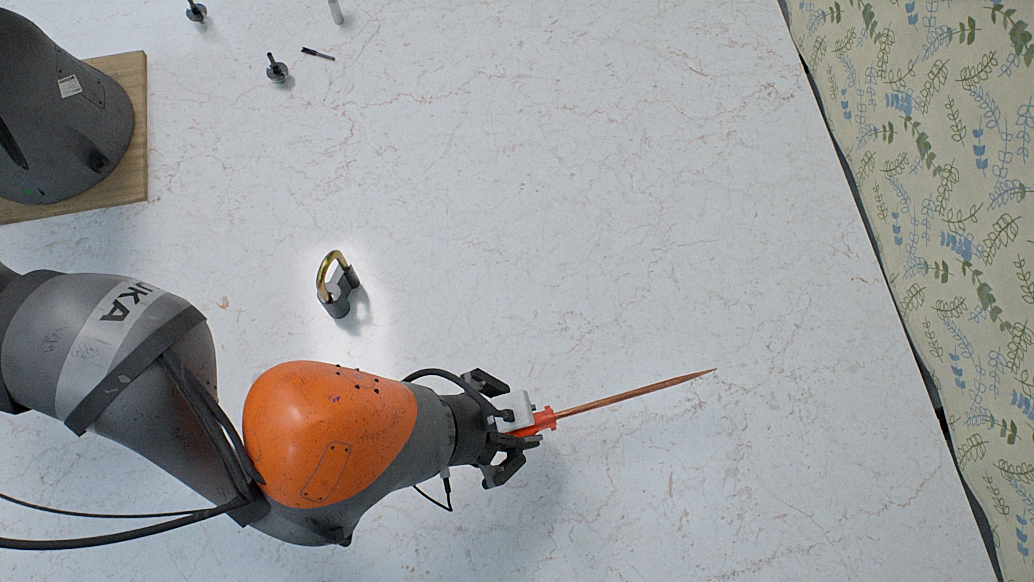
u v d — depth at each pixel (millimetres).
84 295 629
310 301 1075
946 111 899
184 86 1206
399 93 1199
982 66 826
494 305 1072
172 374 625
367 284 1084
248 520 669
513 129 1174
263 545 959
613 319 1064
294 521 661
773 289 1078
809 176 1142
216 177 1147
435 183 1141
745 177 1142
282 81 1203
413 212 1124
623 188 1137
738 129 1172
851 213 1120
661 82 1204
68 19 1256
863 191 1118
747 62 1217
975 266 891
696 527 964
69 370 610
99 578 945
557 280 1085
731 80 1204
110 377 612
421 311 1069
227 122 1182
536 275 1088
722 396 1024
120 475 990
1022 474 872
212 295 1079
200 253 1103
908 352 1044
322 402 627
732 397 1023
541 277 1087
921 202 980
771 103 1189
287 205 1130
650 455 996
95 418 625
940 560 948
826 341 1050
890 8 972
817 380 1031
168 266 1096
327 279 1087
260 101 1195
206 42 1237
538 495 979
